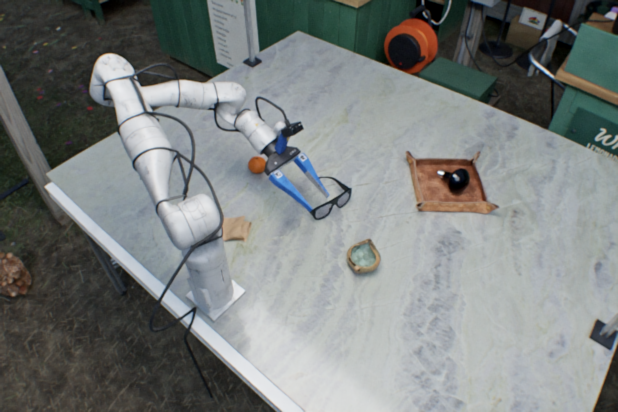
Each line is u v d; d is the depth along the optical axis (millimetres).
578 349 1003
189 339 1823
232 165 1455
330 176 1416
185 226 852
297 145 1525
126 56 3448
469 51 2153
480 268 1169
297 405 936
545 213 1300
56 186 1397
